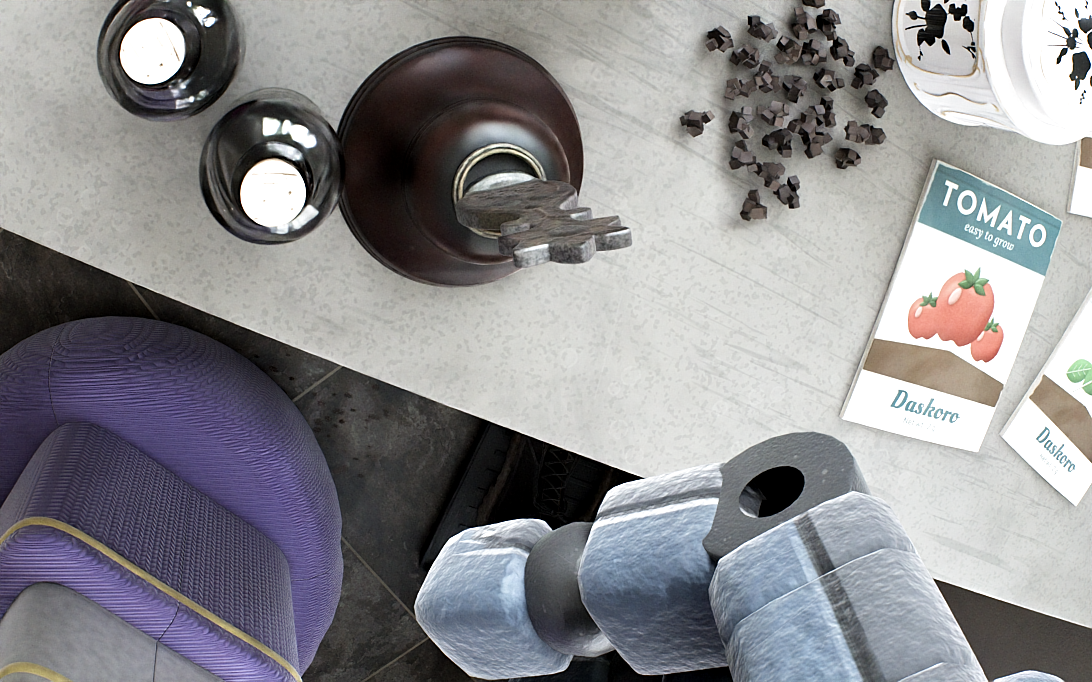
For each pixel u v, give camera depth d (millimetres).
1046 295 426
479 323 355
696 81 351
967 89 335
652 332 375
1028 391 439
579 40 335
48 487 872
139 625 830
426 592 110
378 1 313
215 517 1069
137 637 822
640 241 363
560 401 373
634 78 344
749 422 398
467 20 323
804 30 346
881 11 362
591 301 365
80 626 767
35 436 1021
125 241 313
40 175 298
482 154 275
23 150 293
